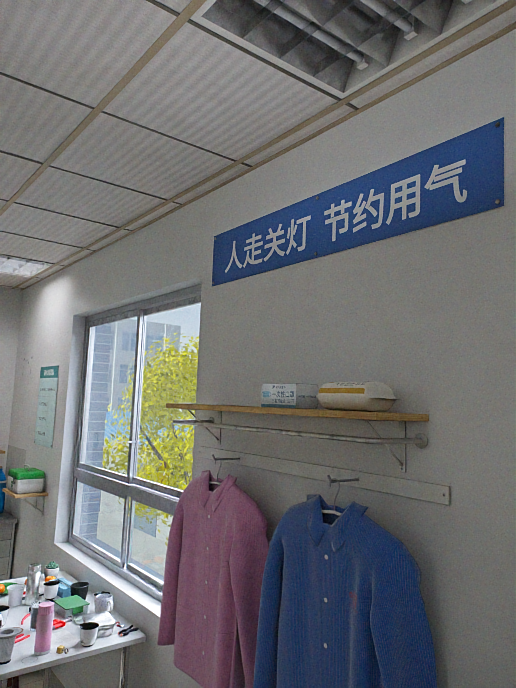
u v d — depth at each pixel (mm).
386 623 1395
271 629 1747
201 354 2551
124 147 2209
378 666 1439
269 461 2065
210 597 2054
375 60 1676
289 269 2098
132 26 1502
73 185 2623
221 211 2535
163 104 1877
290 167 2157
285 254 2117
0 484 4736
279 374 2083
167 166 2367
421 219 1624
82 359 4054
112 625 2638
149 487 3091
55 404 4136
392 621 1400
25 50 1628
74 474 3940
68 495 3933
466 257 1499
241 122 1974
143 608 2743
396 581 1429
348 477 1745
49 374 4327
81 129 2073
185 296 2944
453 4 1472
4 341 5143
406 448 1592
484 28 1467
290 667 1663
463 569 1419
